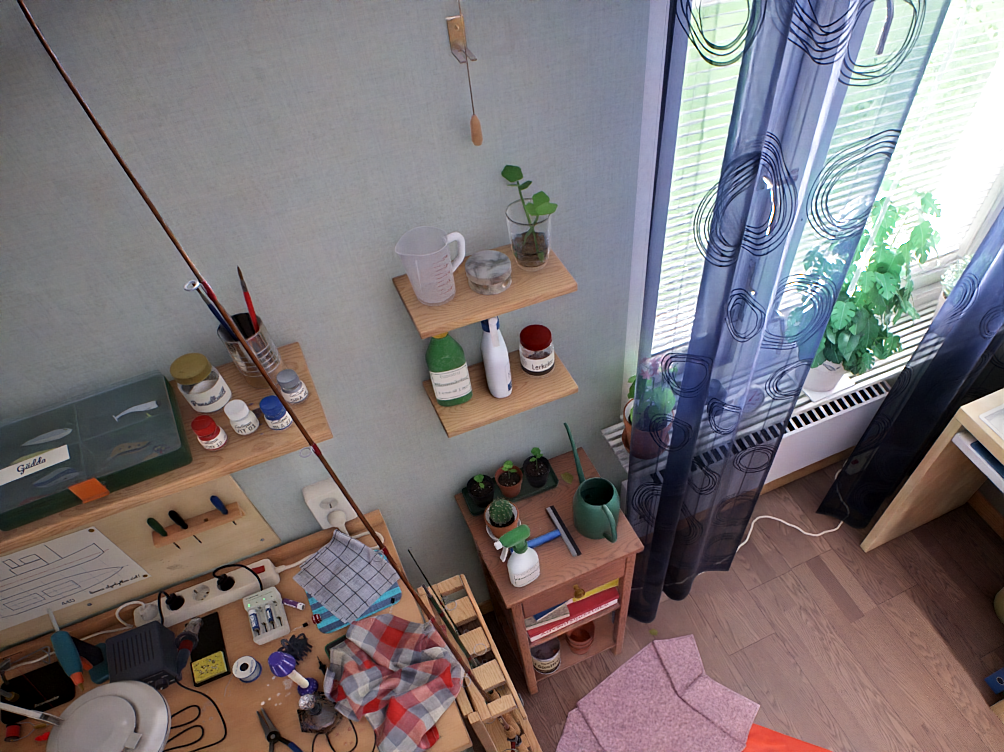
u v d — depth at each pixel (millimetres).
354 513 1457
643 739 2003
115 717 1004
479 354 1305
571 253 1210
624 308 1387
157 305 941
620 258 1273
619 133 1060
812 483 2529
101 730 992
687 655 2149
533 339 1231
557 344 1382
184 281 932
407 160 942
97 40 688
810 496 2496
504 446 1573
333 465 1362
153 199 834
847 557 2356
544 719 2036
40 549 1169
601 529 1502
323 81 817
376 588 1440
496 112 945
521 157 1018
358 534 1513
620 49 953
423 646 1366
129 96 740
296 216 933
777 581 2301
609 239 1224
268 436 980
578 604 1744
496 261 1051
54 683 1308
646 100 1046
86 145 757
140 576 1339
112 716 1004
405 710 1255
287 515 1417
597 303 1340
